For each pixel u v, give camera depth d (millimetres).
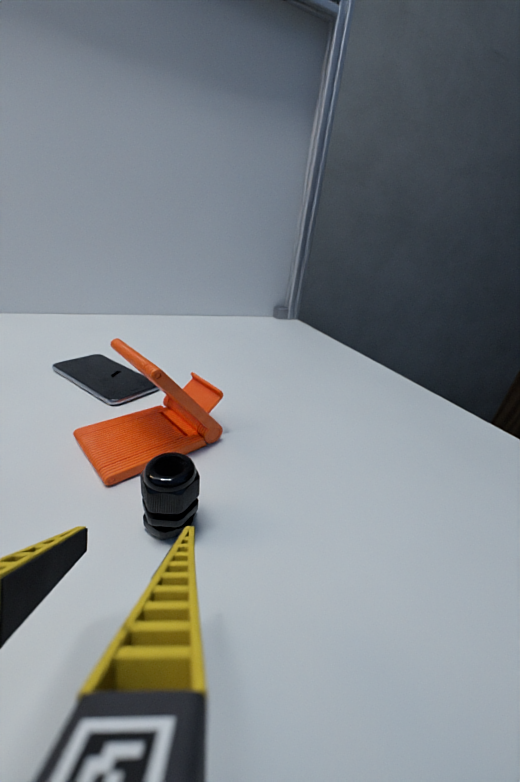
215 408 356
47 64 456
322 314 1058
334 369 510
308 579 188
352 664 153
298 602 176
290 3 527
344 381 470
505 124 981
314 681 145
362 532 224
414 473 291
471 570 207
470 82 878
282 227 702
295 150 639
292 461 287
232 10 506
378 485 271
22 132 478
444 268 1166
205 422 277
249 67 548
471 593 192
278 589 181
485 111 935
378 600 182
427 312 1241
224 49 524
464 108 907
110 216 569
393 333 1226
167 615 73
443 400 449
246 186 634
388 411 398
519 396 1728
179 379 411
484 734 135
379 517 239
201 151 577
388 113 835
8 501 213
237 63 539
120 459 247
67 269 581
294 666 149
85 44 461
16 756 115
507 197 1120
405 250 1063
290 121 611
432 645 164
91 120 501
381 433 348
